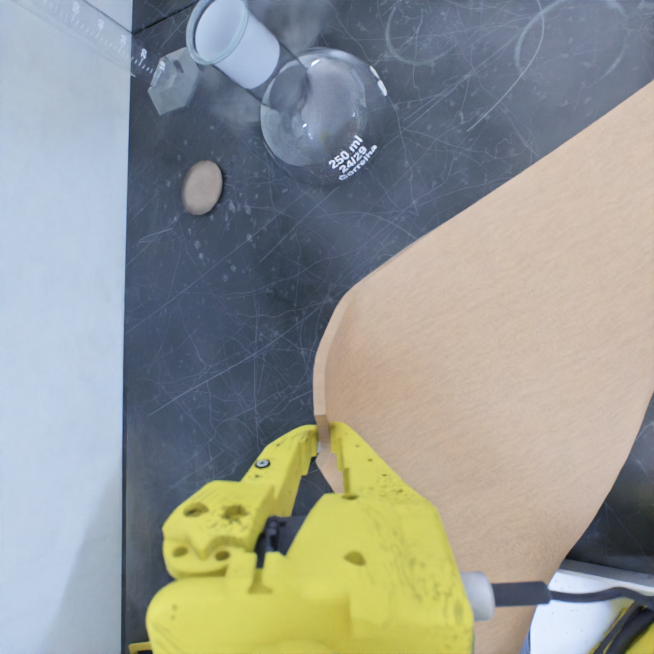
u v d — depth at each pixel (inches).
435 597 3.67
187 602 3.47
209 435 14.92
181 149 16.24
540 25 10.81
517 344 7.66
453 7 11.84
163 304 16.23
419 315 7.80
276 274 14.01
